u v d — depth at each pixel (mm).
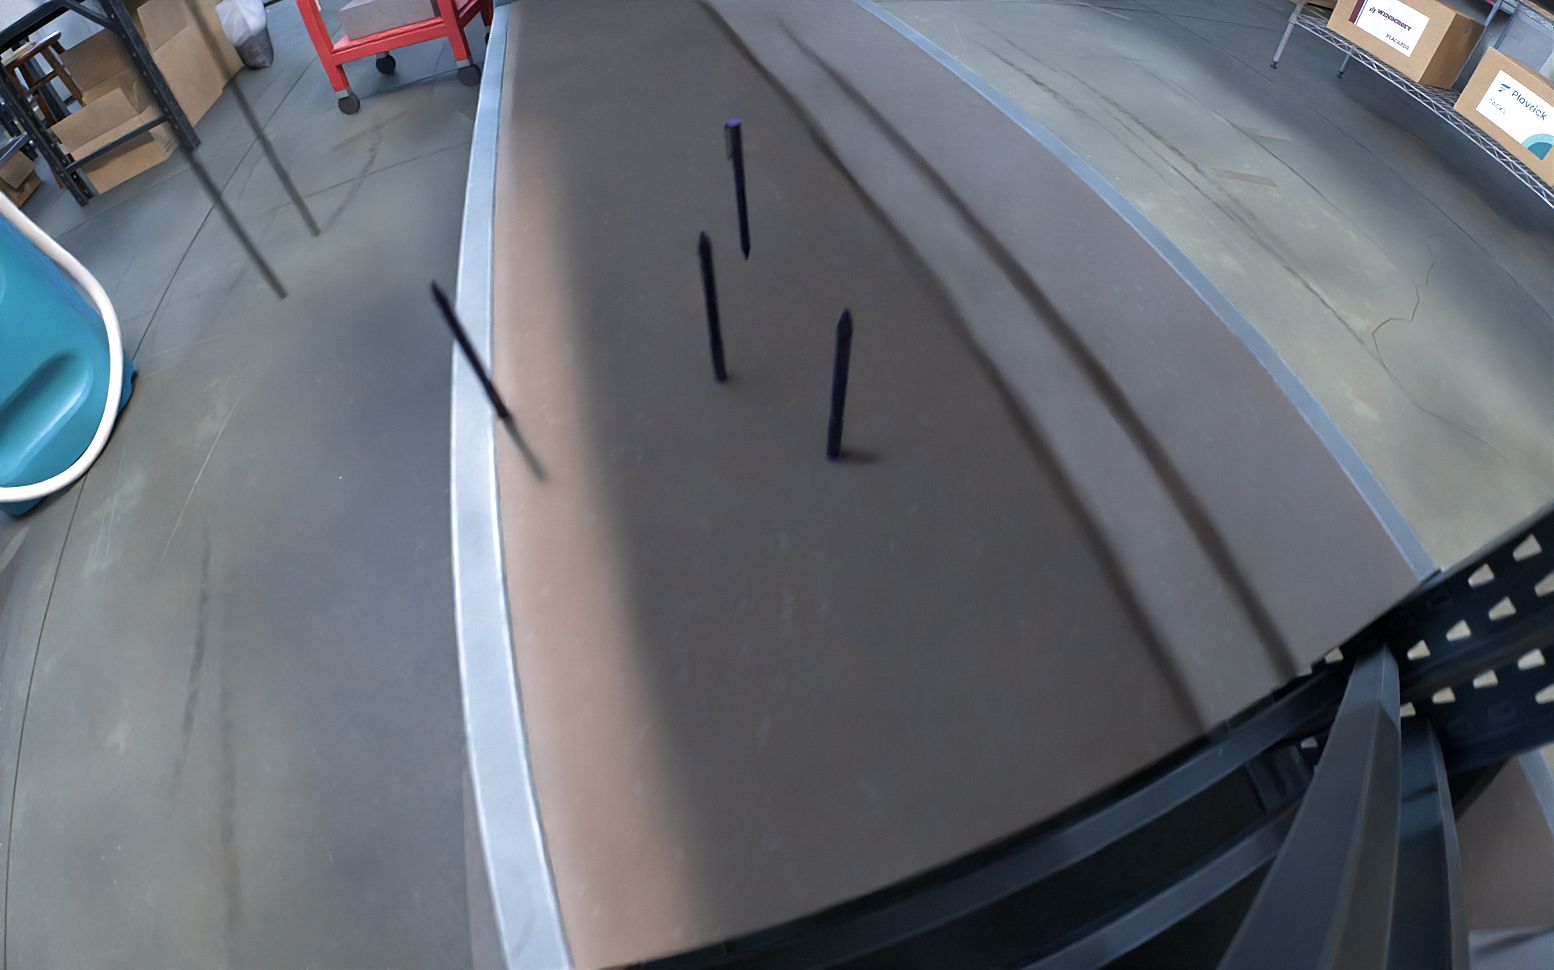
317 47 1343
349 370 927
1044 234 615
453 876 538
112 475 815
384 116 1513
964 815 324
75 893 452
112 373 856
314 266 1103
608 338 527
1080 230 622
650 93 810
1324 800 173
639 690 365
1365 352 962
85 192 1498
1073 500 437
